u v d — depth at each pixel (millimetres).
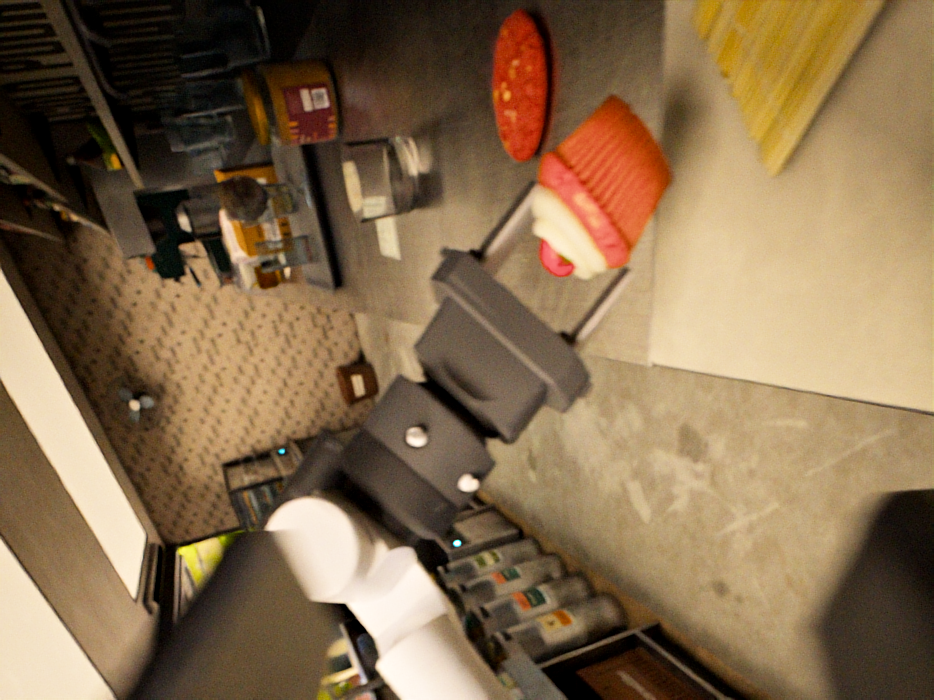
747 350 388
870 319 310
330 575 361
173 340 4607
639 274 471
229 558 61
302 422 5285
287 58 1143
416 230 861
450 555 3106
